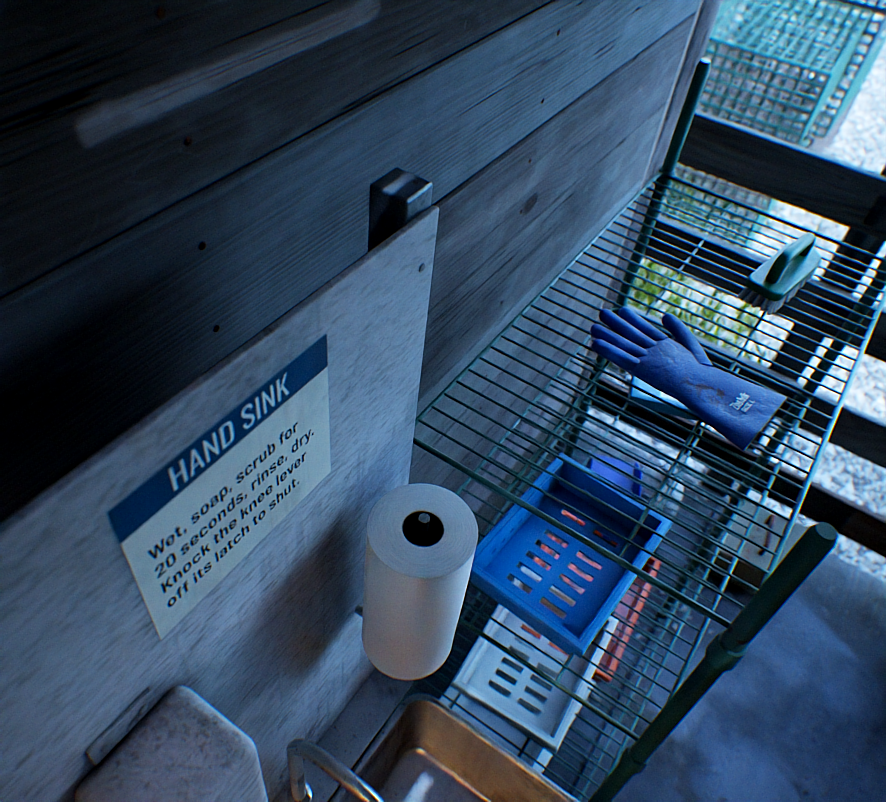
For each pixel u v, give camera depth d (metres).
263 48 0.579
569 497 1.327
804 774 2.001
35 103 0.448
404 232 0.594
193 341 0.674
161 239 0.584
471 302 1.214
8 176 0.455
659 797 1.930
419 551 0.730
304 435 0.610
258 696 0.807
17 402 0.541
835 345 1.476
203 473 0.511
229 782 0.575
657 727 0.956
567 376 2.130
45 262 0.505
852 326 1.435
